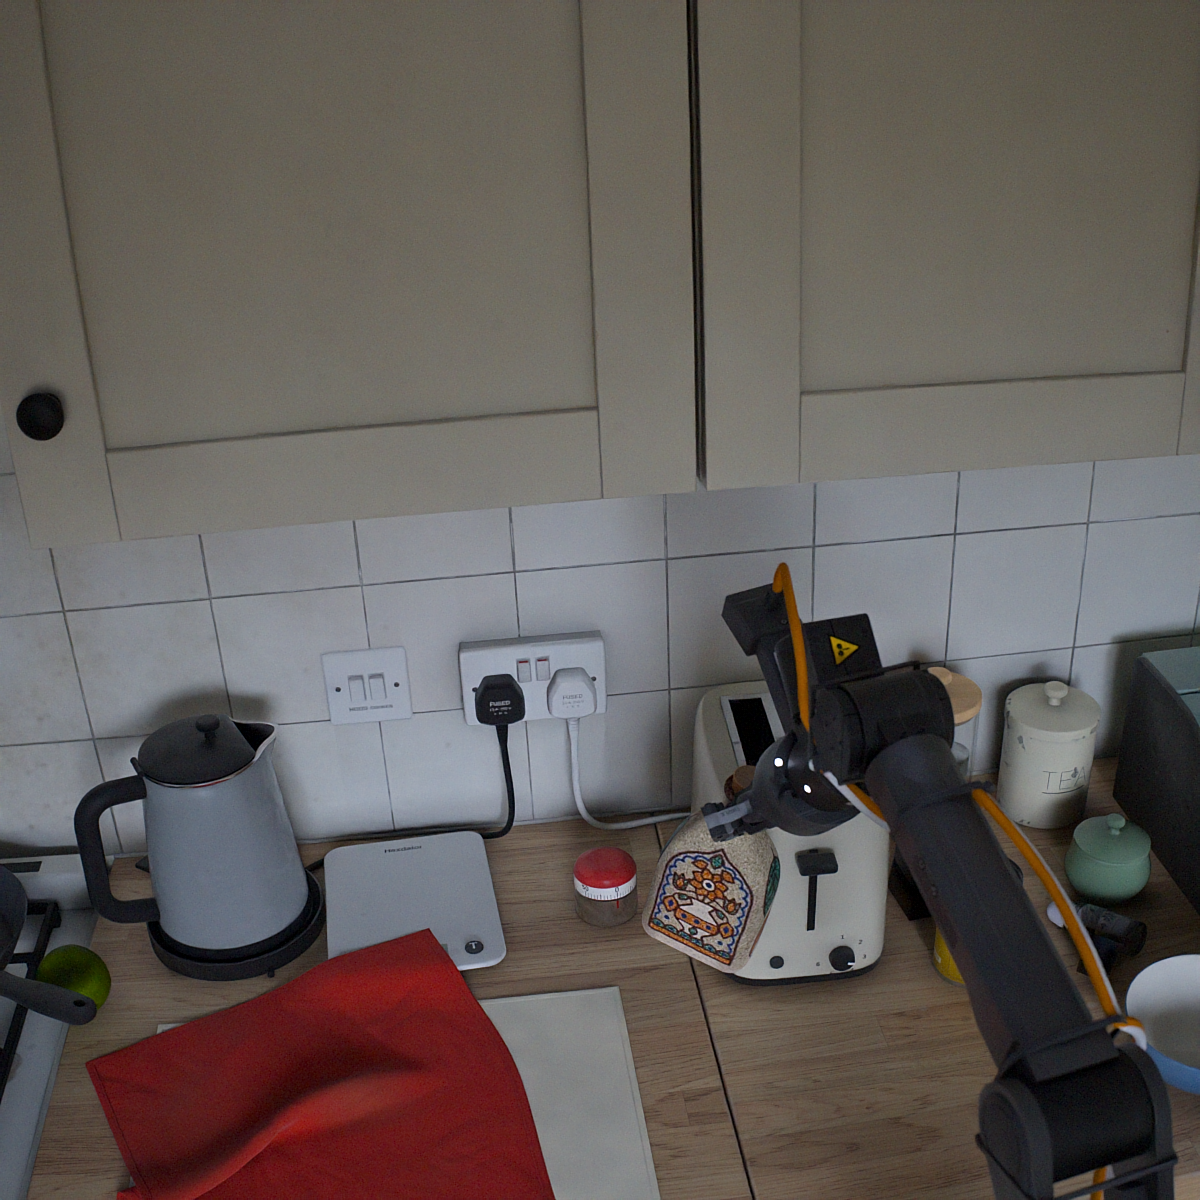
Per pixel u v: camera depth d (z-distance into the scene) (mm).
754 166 947
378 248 949
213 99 892
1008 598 1498
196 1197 1066
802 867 1196
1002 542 1467
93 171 901
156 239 927
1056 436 1061
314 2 873
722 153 940
